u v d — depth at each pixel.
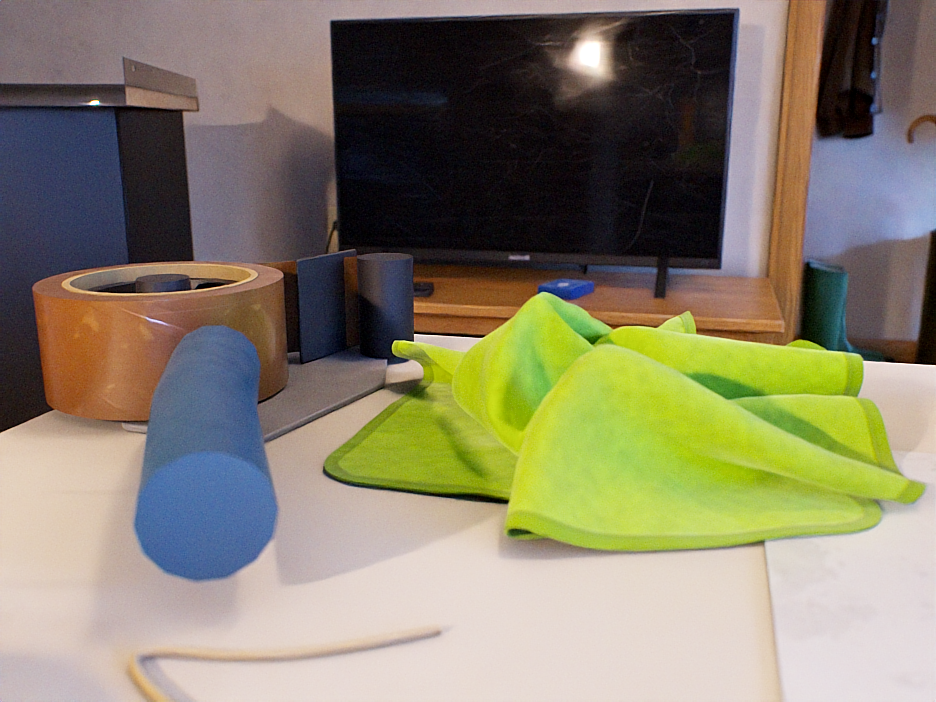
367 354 0.452
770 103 1.722
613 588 0.235
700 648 0.208
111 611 0.224
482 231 1.697
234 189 2.049
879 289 3.267
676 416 0.276
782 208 1.750
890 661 0.200
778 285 1.786
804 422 0.320
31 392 1.160
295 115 1.969
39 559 0.250
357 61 1.680
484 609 0.224
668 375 0.275
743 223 1.787
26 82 2.118
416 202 1.716
